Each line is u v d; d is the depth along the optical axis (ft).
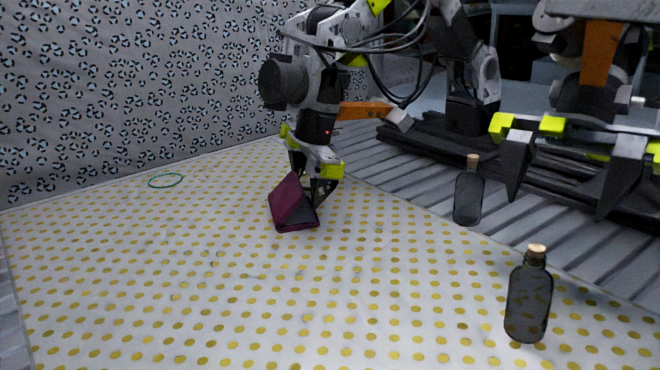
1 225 2.472
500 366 1.441
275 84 1.953
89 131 2.801
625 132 1.454
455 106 2.881
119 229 2.361
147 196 2.696
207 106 3.201
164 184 2.837
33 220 2.504
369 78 3.964
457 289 1.786
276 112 3.547
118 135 2.908
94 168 2.883
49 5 2.492
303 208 2.254
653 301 1.669
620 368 1.409
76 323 1.732
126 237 2.284
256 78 3.358
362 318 1.670
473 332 1.577
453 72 2.780
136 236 2.288
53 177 2.761
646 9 1.163
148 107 2.966
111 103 2.827
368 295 1.783
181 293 1.859
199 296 1.836
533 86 8.767
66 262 2.112
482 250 2.013
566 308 1.658
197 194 2.682
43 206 2.653
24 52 2.490
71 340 1.652
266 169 2.959
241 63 3.253
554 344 1.509
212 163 3.104
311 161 2.119
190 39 2.992
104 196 2.729
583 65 1.455
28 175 2.679
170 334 1.651
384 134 3.257
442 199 2.486
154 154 3.082
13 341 1.668
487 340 1.541
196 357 1.545
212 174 2.935
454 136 2.886
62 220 2.485
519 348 1.502
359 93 3.985
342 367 1.472
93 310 1.795
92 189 2.830
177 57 2.978
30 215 2.560
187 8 2.922
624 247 1.978
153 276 1.975
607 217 2.175
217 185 2.780
